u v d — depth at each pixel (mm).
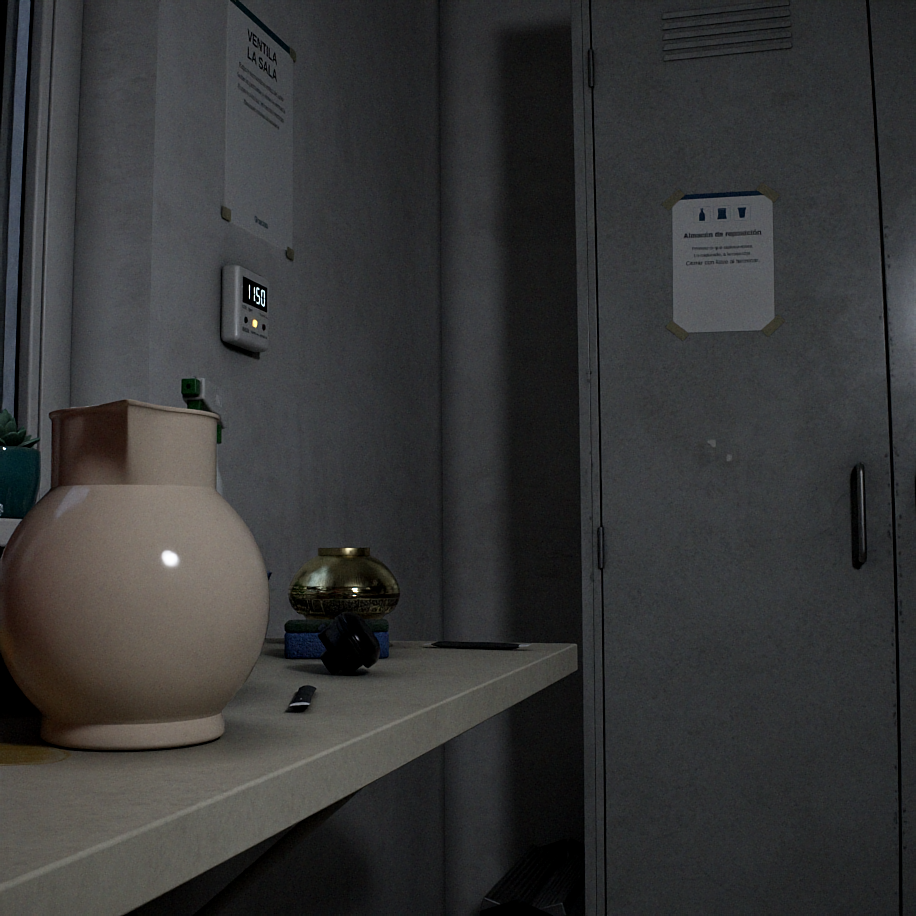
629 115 1848
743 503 1753
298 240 1731
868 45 1751
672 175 1822
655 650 1773
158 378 1335
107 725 576
